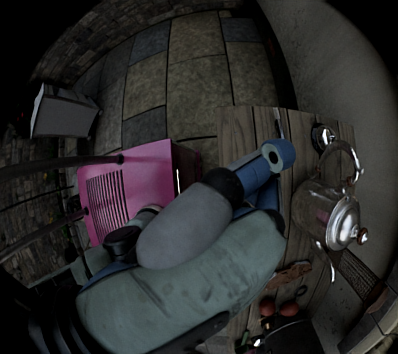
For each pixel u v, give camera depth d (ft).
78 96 2.133
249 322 1.431
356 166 0.356
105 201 1.813
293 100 2.072
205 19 2.042
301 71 1.399
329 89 0.973
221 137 0.950
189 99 3.090
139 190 1.686
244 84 2.818
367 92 0.389
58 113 1.517
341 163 0.848
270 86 2.731
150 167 1.593
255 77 2.710
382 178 0.540
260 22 1.622
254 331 1.497
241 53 2.497
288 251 1.110
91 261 0.726
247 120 0.895
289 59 1.550
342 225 0.461
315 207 0.638
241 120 0.900
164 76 2.921
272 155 0.184
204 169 3.539
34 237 0.655
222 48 2.498
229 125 0.921
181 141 3.435
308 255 1.100
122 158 1.585
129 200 1.743
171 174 1.586
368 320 0.342
